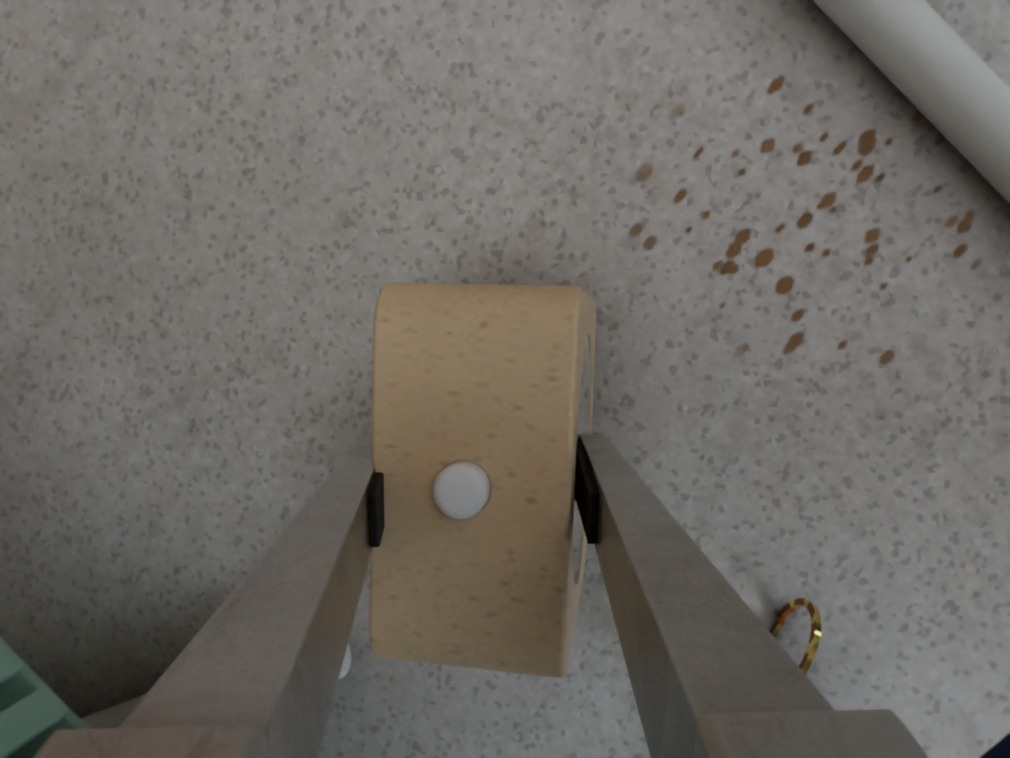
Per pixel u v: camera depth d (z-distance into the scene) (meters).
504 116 0.233
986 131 0.194
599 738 0.244
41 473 0.273
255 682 0.084
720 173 0.223
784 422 0.226
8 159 0.265
